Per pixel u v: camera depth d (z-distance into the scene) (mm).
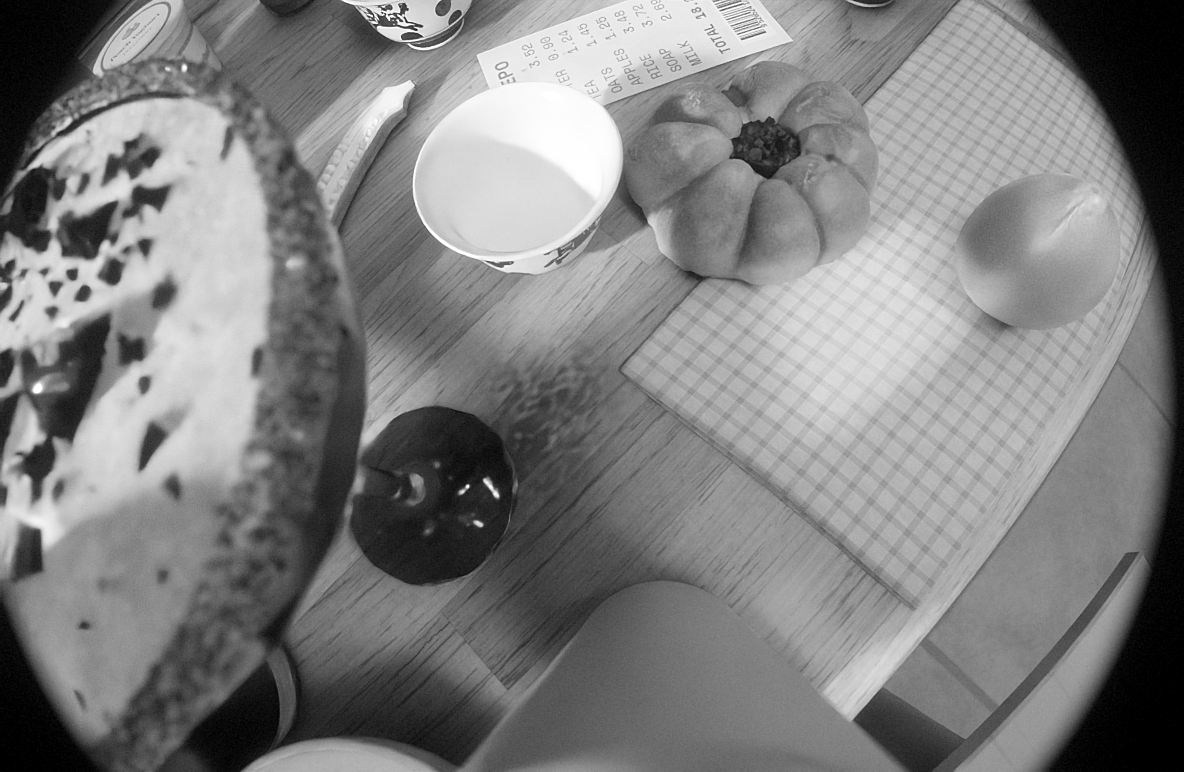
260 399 53
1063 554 936
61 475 62
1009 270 167
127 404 63
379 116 273
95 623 56
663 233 217
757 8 268
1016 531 965
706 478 211
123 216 73
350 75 302
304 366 54
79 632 56
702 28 270
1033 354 199
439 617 213
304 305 56
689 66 263
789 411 210
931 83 239
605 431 222
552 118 219
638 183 222
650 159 213
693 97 218
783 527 202
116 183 75
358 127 277
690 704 51
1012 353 201
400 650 212
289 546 55
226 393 61
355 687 211
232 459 59
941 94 236
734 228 201
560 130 223
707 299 228
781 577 197
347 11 320
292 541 55
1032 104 228
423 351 245
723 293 227
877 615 188
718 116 211
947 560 186
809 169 194
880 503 195
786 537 201
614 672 68
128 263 70
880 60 249
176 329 65
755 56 260
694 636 88
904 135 233
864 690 182
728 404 214
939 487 193
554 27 284
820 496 199
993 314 188
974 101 233
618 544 210
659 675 63
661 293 234
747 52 259
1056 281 156
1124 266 200
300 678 215
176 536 58
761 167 206
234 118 65
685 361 221
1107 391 995
